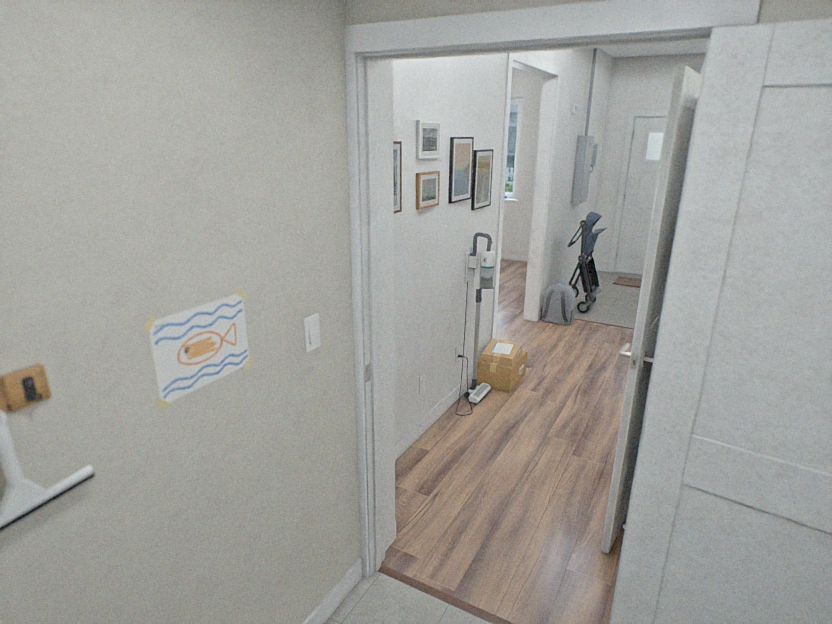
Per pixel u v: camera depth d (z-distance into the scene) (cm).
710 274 126.6
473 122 329.4
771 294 121.1
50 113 94.9
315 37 150.5
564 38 133.3
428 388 336.1
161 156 115.1
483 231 374.3
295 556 183.9
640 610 161.7
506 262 788.6
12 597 103.0
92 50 99.3
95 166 103.3
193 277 127.6
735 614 145.7
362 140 171.5
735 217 120.7
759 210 118.2
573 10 129.3
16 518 97.3
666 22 121.0
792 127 111.1
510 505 272.8
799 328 119.8
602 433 339.7
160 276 119.8
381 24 154.1
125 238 111.1
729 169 118.9
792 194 114.1
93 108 101.2
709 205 122.9
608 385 405.0
